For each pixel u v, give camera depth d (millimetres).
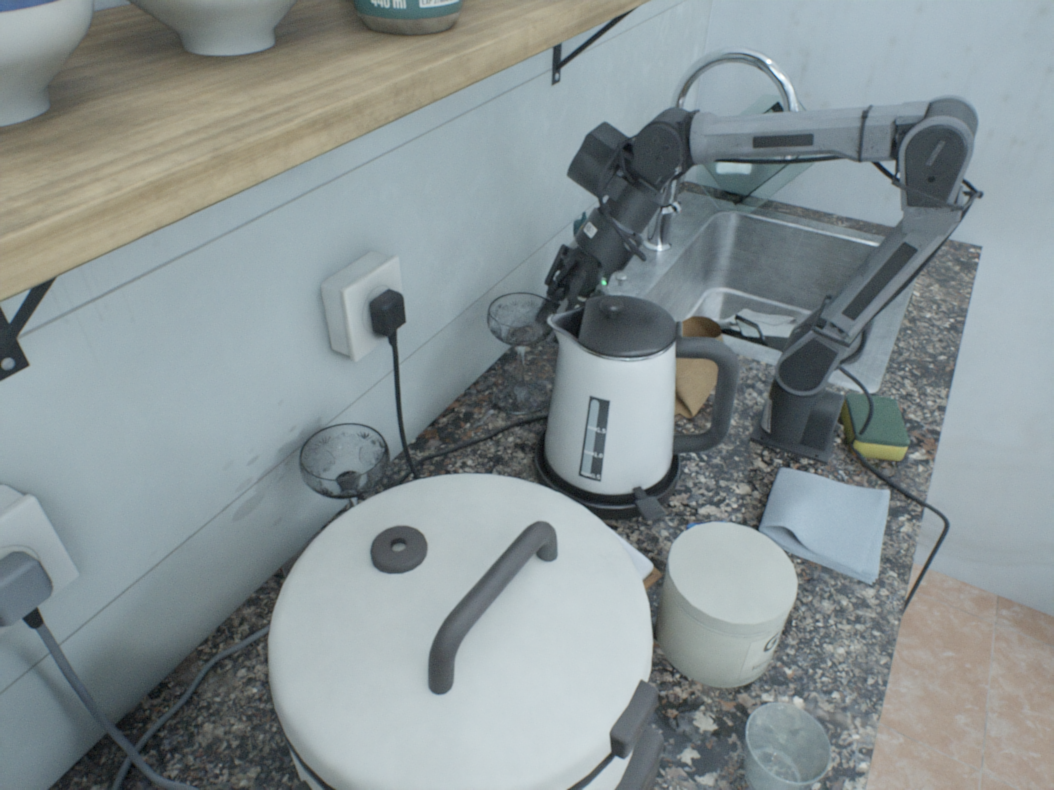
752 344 1162
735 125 799
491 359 1105
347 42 423
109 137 304
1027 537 1743
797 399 934
